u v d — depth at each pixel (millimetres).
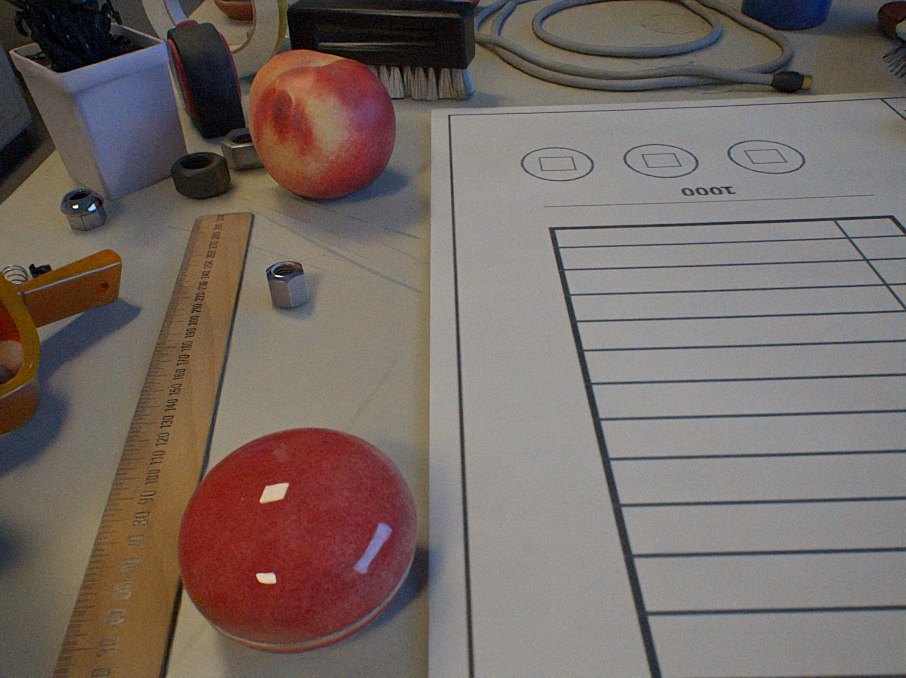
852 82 563
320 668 228
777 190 440
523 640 230
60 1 398
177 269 403
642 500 270
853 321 344
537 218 425
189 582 215
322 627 207
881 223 408
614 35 668
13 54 438
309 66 408
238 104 523
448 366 329
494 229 417
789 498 268
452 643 229
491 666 224
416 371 331
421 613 241
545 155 486
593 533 259
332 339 351
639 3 739
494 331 347
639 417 302
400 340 348
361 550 211
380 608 220
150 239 428
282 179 426
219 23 744
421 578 251
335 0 555
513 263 390
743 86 566
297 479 220
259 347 349
